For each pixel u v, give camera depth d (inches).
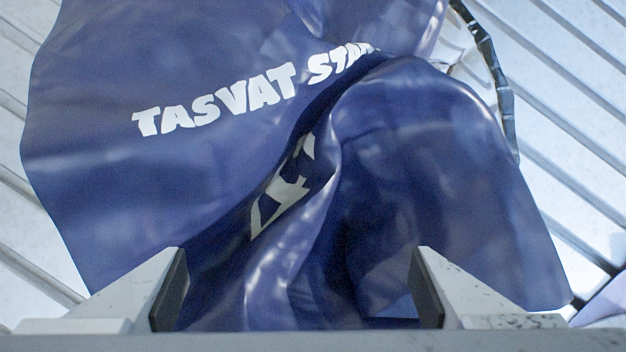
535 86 11.91
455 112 7.34
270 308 6.62
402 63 6.83
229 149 6.00
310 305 7.46
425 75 6.80
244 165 6.28
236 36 5.92
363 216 8.58
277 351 2.61
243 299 6.09
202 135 5.85
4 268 9.15
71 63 6.42
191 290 6.88
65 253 9.39
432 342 2.70
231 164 6.14
